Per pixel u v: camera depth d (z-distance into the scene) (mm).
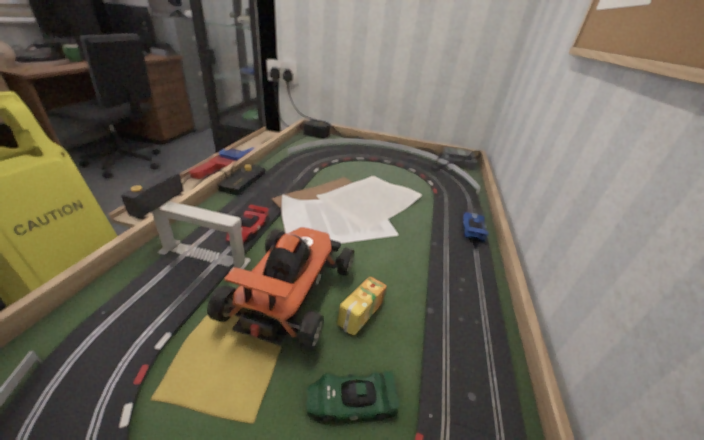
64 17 2242
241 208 850
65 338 492
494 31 1183
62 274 553
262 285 454
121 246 646
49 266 879
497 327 596
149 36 2661
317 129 1374
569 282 532
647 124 430
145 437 400
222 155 1119
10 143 2092
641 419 339
